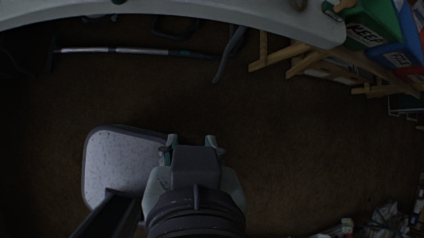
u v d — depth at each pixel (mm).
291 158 1083
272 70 1057
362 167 1285
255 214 1023
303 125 1107
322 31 265
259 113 1032
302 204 1110
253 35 1033
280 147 1063
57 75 749
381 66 597
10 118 635
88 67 803
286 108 1076
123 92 857
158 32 870
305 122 1111
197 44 952
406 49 378
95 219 385
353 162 1246
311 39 284
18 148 654
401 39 341
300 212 1107
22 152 664
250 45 1026
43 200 693
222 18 255
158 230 75
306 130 1113
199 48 954
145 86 885
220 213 89
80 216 764
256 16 241
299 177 1099
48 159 726
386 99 1415
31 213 649
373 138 1330
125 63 858
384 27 308
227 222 83
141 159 634
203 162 107
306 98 1116
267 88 1046
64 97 765
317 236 1048
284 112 1072
